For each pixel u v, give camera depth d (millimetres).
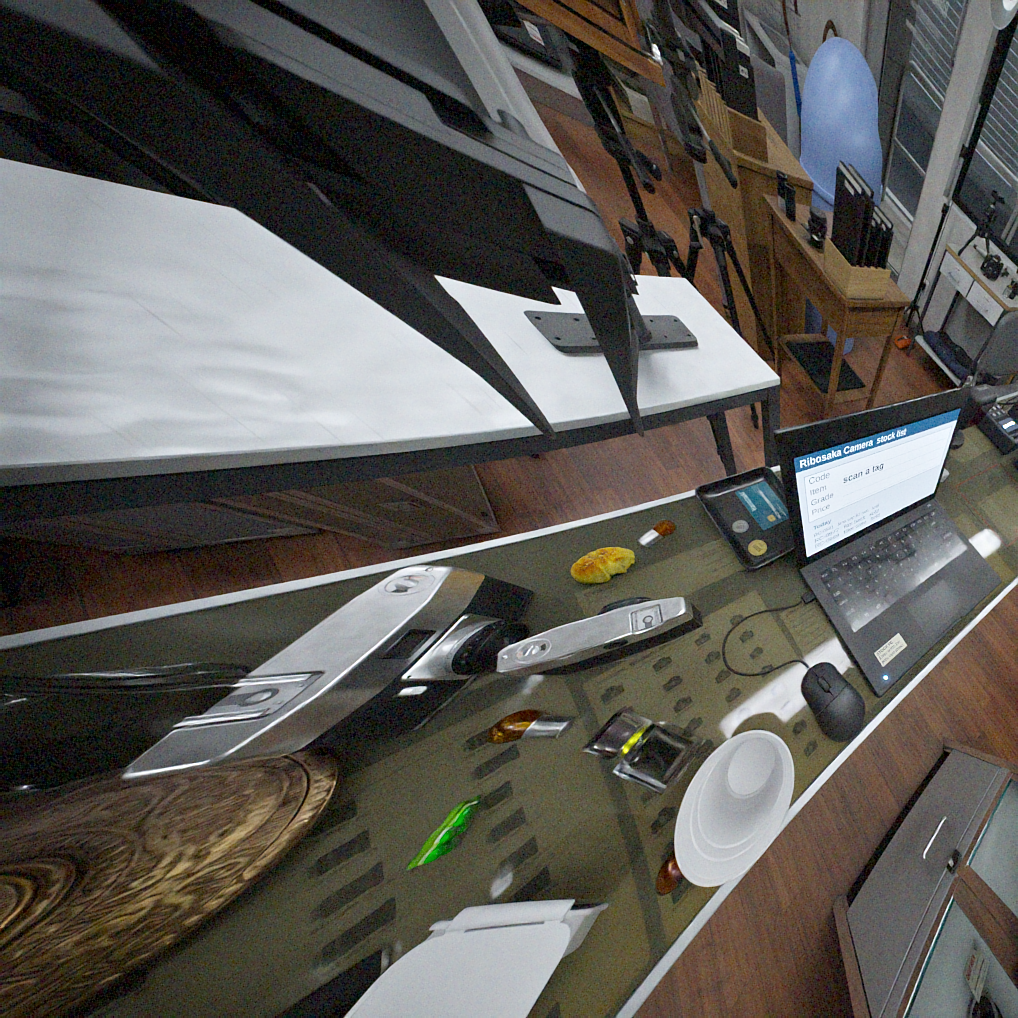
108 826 230
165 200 417
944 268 2126
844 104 1474
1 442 309
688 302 619
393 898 254
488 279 187
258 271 407
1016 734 1350
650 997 814
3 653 277
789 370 2040
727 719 334
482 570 337
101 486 323
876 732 1169
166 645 285
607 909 268
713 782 272
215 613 295
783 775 264
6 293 350
